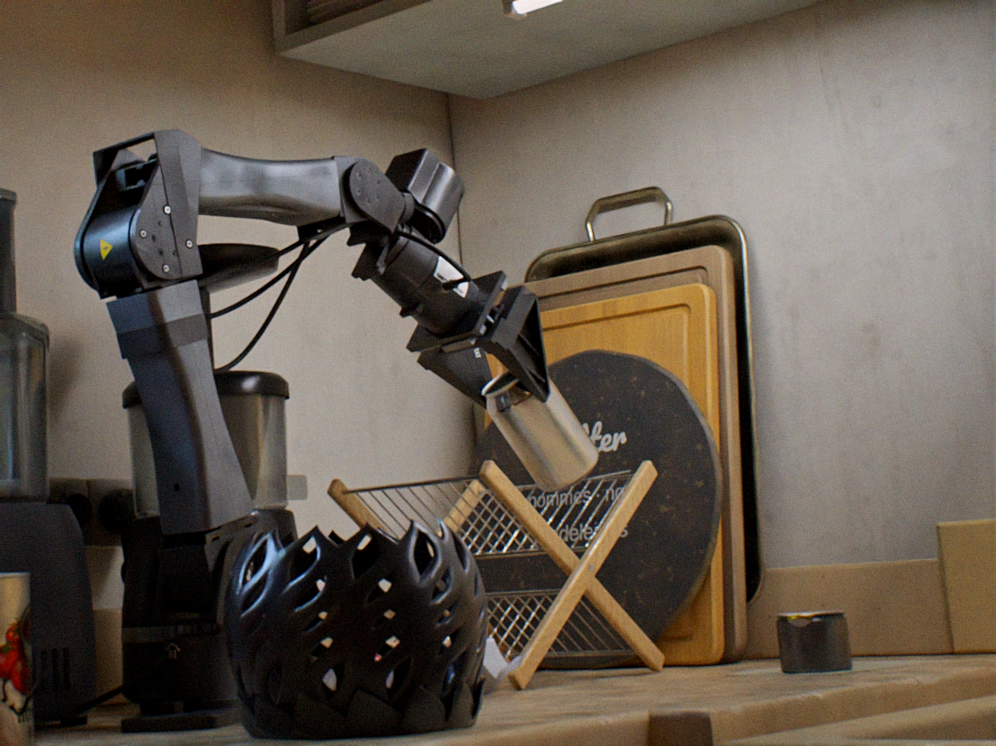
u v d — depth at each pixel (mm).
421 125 2321
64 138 1915
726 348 1968
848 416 1926
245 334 2038
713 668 1813
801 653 1634
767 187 2024
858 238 1941
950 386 1853
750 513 1945
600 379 2036
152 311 1481
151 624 1641
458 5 1932
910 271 1897
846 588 1882
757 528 1919
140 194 1572
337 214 1654
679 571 1890
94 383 1878
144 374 1509
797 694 1372
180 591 1493
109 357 1899
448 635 1228
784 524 1963
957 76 1885
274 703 1234
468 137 2330
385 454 2155
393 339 2205
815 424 1951
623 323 2047
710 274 2005
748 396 1967
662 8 1985
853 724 1350
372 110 2262
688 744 1287
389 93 2291
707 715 1281
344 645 1206
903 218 1909
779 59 2032
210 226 2034
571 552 1728
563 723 1252
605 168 2177
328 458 2089
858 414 1918
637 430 1980
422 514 2179
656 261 2059
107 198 1550
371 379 2164
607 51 2134
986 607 1771
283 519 1689
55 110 1914
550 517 2026
